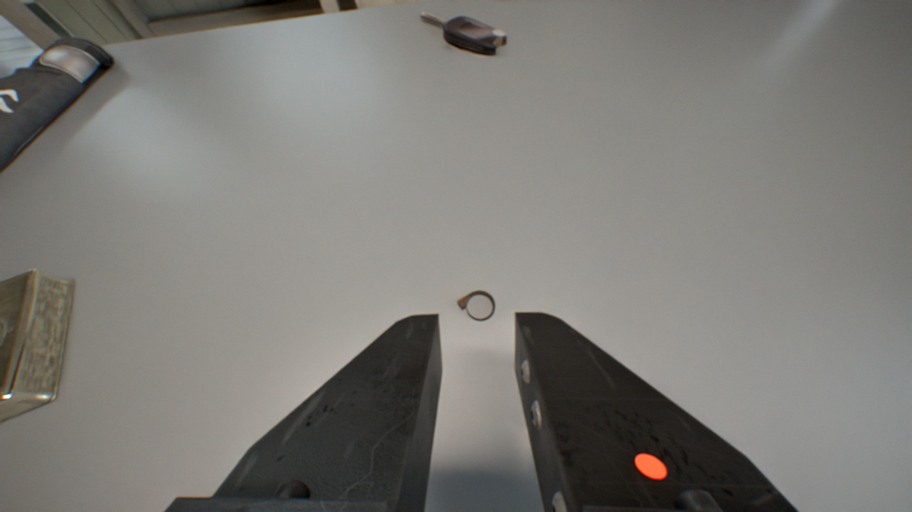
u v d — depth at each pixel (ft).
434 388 0.320
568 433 0.205
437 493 0.544
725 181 0.787
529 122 0.939
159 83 1.203
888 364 0.575
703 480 0.171
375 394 0.252
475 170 0.871
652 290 0.676
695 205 0.763
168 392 0.661
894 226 0.696
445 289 0.716
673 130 0.879
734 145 0.837
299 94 1.096
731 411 0.563
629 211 0.770
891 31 0.997
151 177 0.966
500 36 1.095
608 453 0.190
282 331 0.702
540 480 0.246
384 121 0.994
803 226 0.714
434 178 0.870
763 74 0.952
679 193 0.782
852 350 0.591
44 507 0.581
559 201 0.801
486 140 0.920
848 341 0.598
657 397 0.231
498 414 0.592
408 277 0.738
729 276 0.676
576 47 1.088
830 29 1.025
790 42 1.011
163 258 0.822
